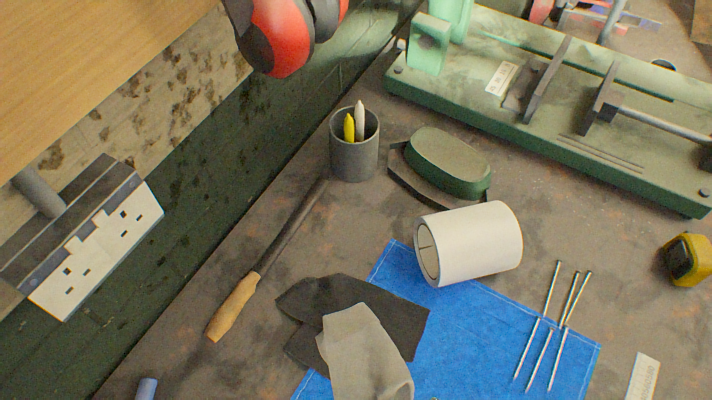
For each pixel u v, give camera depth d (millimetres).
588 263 747
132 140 525
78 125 457
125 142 518
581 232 776
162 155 578
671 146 804
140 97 509
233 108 661
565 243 766
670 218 789
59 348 567
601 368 663
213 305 716
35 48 320
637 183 780
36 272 429
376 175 840
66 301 477
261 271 732
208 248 765
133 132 522
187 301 720
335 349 667
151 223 540
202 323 702
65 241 443
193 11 428
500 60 918
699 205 748
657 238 769
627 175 779
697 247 687
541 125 831
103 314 610
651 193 780
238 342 687
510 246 667
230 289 730
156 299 700
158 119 546
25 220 451
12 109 324
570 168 844
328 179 836
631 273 737
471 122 874
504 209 684
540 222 787
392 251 756
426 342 680
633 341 682
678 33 2400
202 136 629
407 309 700
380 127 898
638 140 812
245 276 741
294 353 672
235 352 679
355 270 744
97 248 483
